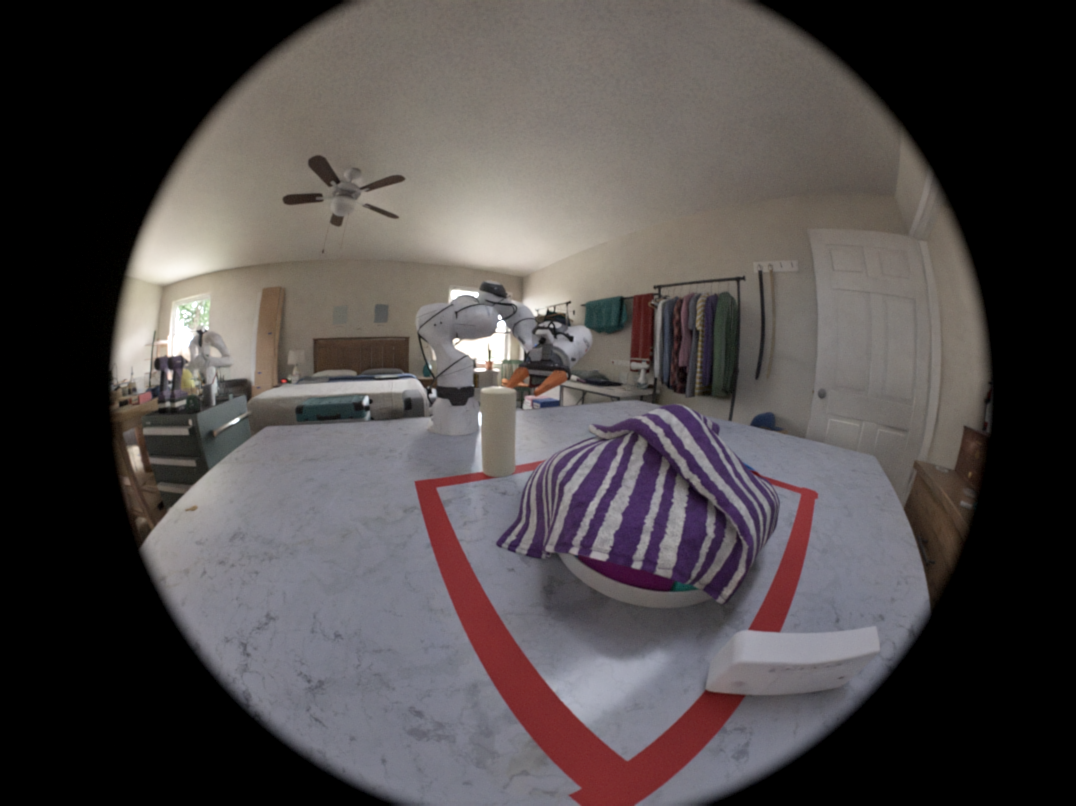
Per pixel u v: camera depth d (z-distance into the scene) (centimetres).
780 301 134.8
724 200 146.1
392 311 339.2
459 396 71.3
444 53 38.8
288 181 84.4
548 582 23.7
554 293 373.0
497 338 901.4
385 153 104.5
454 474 48.1
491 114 89.7
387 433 67.0
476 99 75.9
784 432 127.1
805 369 124.2
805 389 124.9
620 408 122.5
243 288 179.9
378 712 5.3
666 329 170.2
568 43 40.1
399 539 27.1
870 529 16.7
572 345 68.3
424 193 168.0
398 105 65.8
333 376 260.2
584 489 25.3
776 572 19.2
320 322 276.1
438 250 307.5
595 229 249.0
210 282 129.2
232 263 144.2
